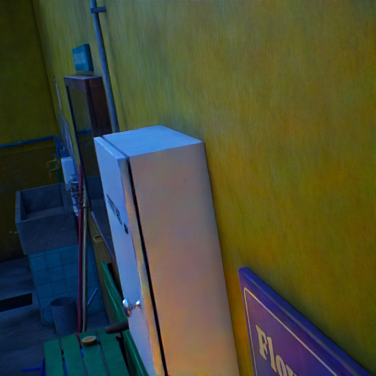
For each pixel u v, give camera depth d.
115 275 3.499
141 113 1.673
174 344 1.164
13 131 6.743
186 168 1.118
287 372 0.870
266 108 0.795
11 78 6.657
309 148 0.695
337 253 0.680
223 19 0.886
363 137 0.577
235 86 0.893
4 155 6.759
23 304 5.581
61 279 5.023
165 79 1.315
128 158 1.104
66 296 4.947
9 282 6.231
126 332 2.966
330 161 0.652
